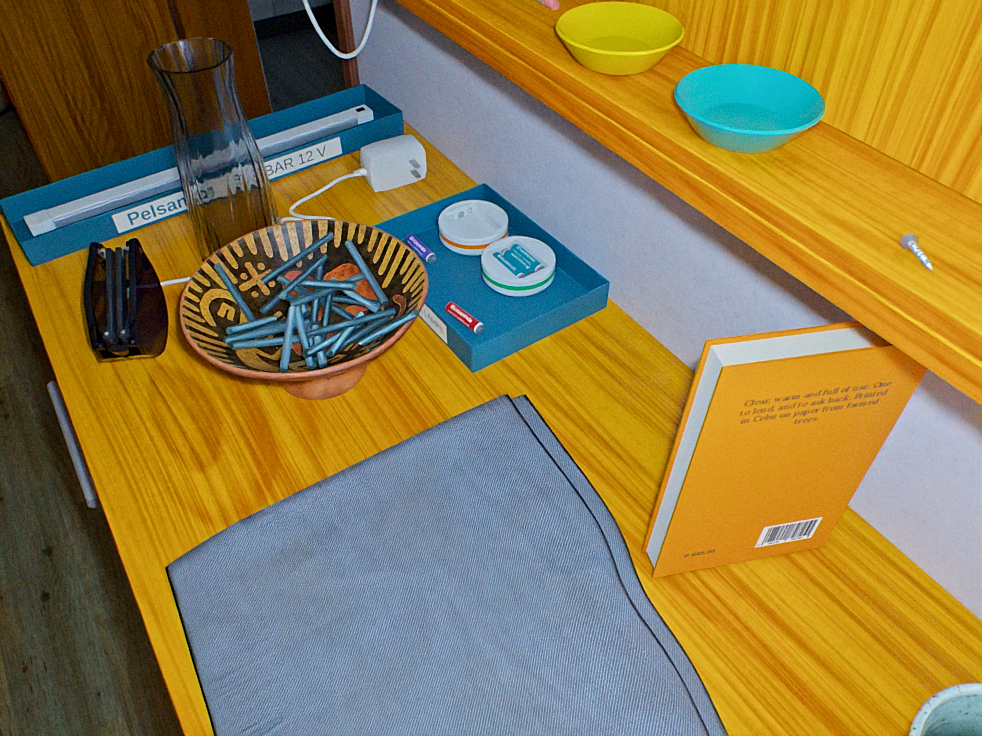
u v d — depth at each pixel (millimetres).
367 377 668
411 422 633
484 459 593
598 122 460
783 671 491
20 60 1760
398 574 525
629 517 570
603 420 635
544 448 605
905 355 419
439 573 526
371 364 679
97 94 1890
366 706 464
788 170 414
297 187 872
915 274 353
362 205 848
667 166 424
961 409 467
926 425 492
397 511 560
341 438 621
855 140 435
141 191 843
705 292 622
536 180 772
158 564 543
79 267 773
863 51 411
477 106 813
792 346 412
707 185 405
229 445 617
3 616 1437
